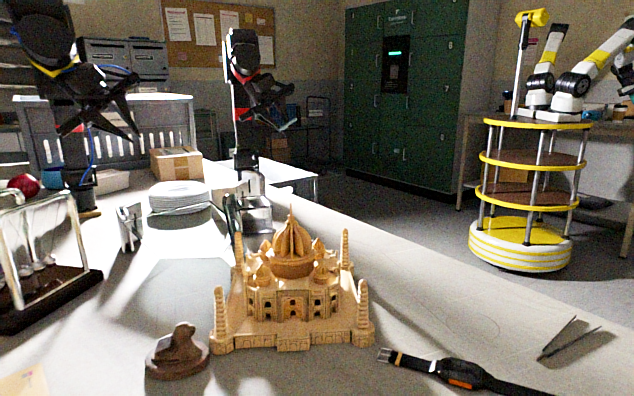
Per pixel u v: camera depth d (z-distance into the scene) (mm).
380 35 4017
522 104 3356
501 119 2379
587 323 636
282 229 638
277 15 4634
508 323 634
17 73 3343
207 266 820
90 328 622
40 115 1453
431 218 3404
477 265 2567
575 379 521
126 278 774
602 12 3010
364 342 574
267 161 2360
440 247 2832
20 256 871
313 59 5066
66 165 1027
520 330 616
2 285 651
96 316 653
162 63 3618
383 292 721
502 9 3538
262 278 600
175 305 683
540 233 2542
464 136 3403
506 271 2491
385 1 3902
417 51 3706
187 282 758
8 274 607
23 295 671
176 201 1105
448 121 3579
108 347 579
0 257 600
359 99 4407
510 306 680
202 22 4128
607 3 2986
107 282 759
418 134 3859
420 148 3870
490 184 2738
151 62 3561
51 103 898
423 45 3645
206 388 502
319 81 5196
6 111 3354
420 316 651
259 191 1185
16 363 556
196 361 530
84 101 695
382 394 493
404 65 3854
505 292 724
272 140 4543
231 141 4145
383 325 627
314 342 582
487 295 714
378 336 601
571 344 586
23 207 620
